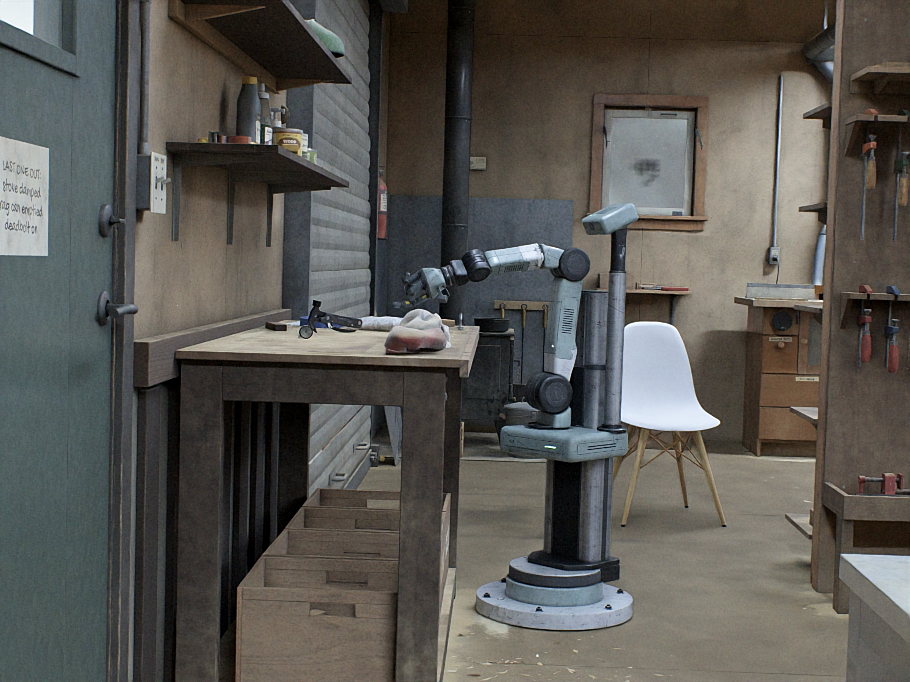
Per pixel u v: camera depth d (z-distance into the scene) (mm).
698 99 8511
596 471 4259
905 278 4571
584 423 4266
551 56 8534
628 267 8595
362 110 6784
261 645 3073
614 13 8508
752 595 4595
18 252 2104
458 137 7958
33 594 2225
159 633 3068
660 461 7673
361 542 3709
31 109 2143
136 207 2711
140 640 2844
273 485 4470
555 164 8572
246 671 3077
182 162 3064
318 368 2982
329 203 5439
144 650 2861
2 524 2074
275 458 4494
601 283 8382
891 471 4609
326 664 3072
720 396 8625
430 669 3013
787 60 8494
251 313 4082
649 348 6139
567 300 4189
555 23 8522
